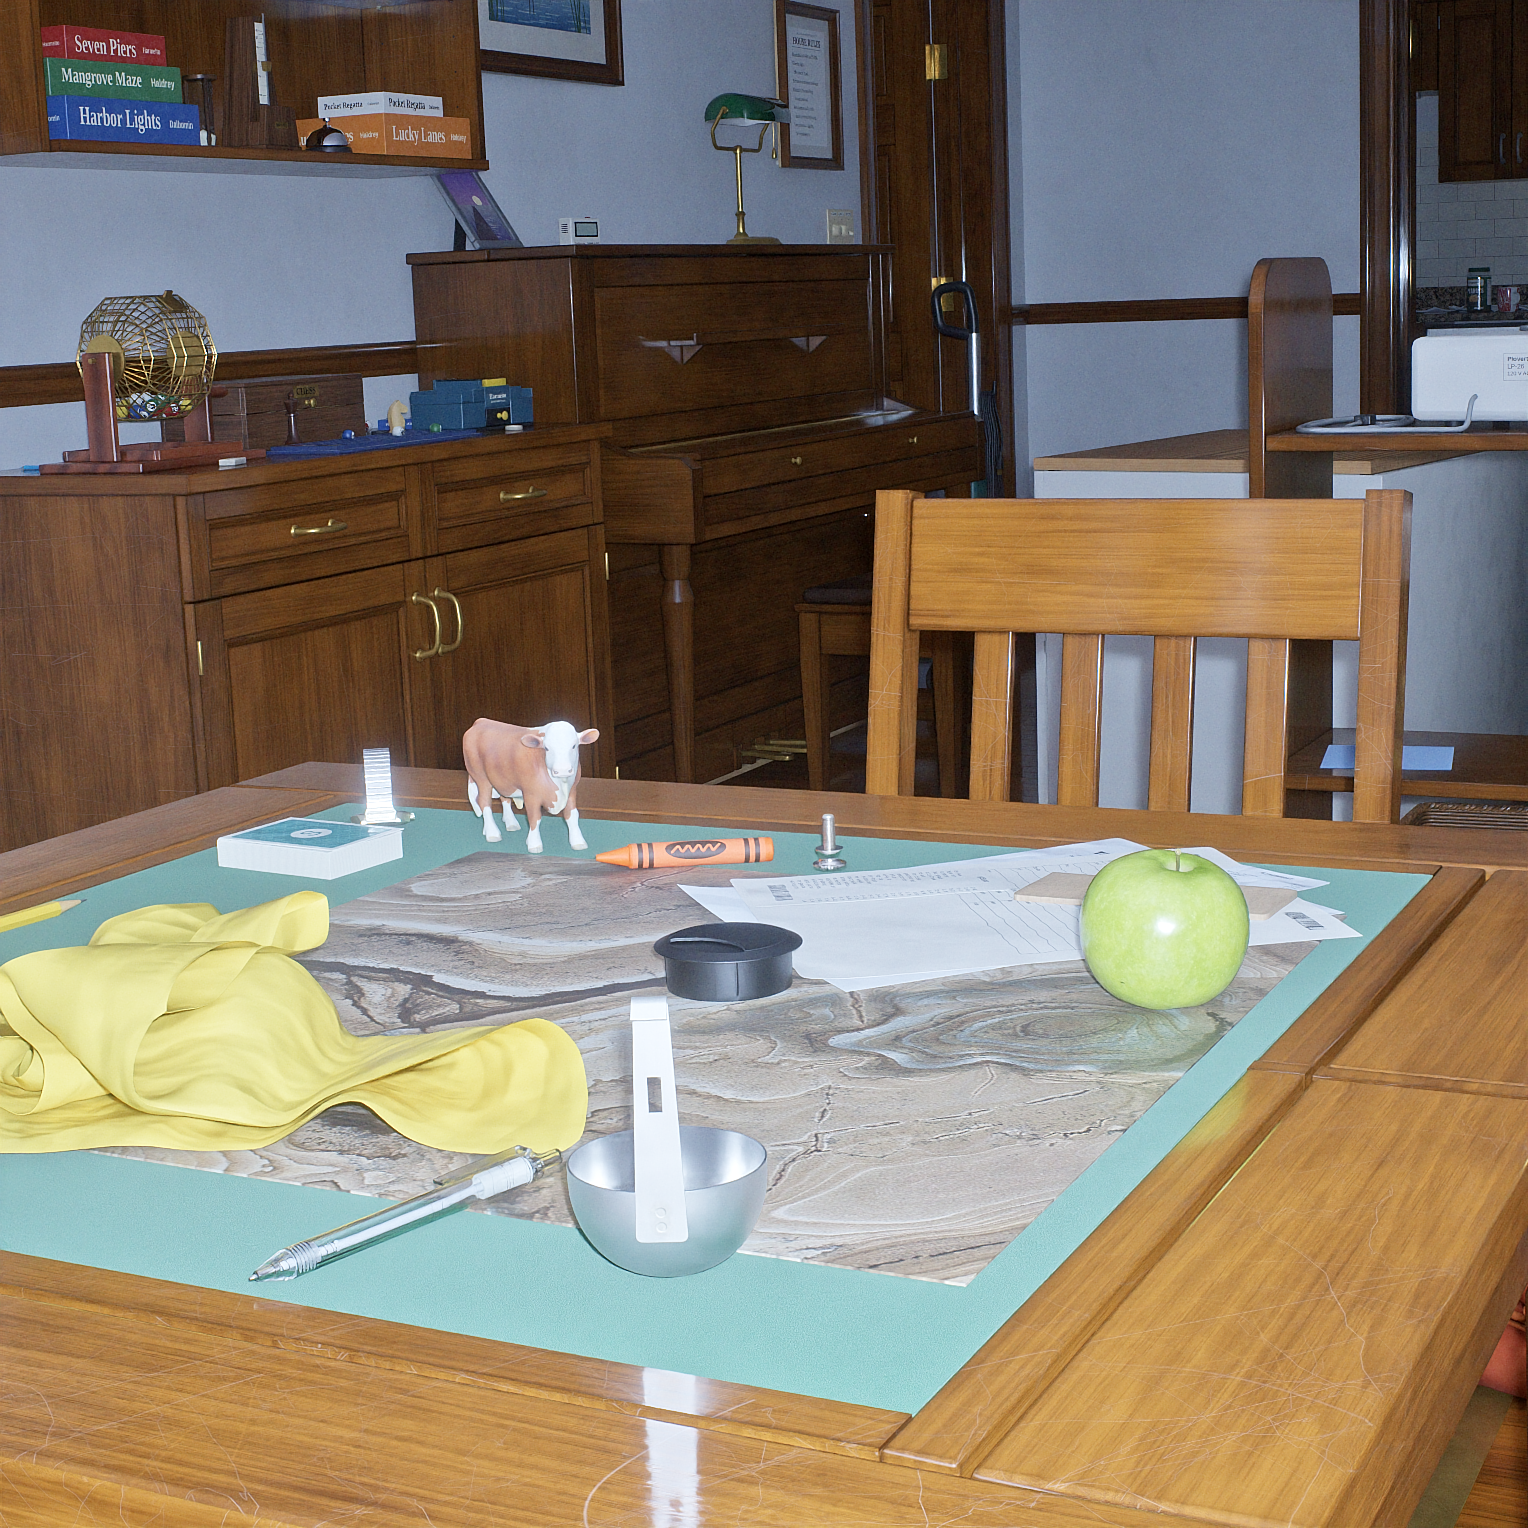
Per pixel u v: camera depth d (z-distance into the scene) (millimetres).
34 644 3821
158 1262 866
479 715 4379
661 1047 794
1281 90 7463
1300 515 1868
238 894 1415
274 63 4512
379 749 1581
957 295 7732
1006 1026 1100
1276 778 1884
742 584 5469
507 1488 690
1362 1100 985
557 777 1469
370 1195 924
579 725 4684
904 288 7770
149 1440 728
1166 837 1464
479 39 4652
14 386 3962
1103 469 4262
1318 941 1219
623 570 5013
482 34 5084
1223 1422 712
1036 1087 1015
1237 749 4206
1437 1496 2236
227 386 4107
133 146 3795
